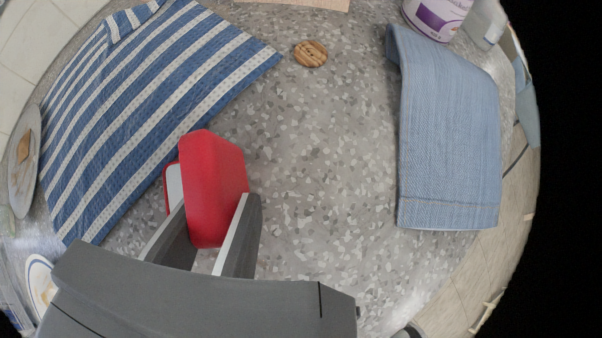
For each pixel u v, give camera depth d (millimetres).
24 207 196
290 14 195
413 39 137
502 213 659
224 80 180
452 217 118
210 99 179
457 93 123
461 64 118
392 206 139
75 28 273
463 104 123
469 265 678
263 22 197
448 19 115
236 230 87
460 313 562
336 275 135
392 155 147
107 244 172
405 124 143
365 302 124
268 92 177
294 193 155
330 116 163
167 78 196
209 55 192
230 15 208
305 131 164
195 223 98
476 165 117
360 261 134
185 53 200
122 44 226
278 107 173
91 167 190
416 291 114
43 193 208
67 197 190
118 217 170
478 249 683
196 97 184
